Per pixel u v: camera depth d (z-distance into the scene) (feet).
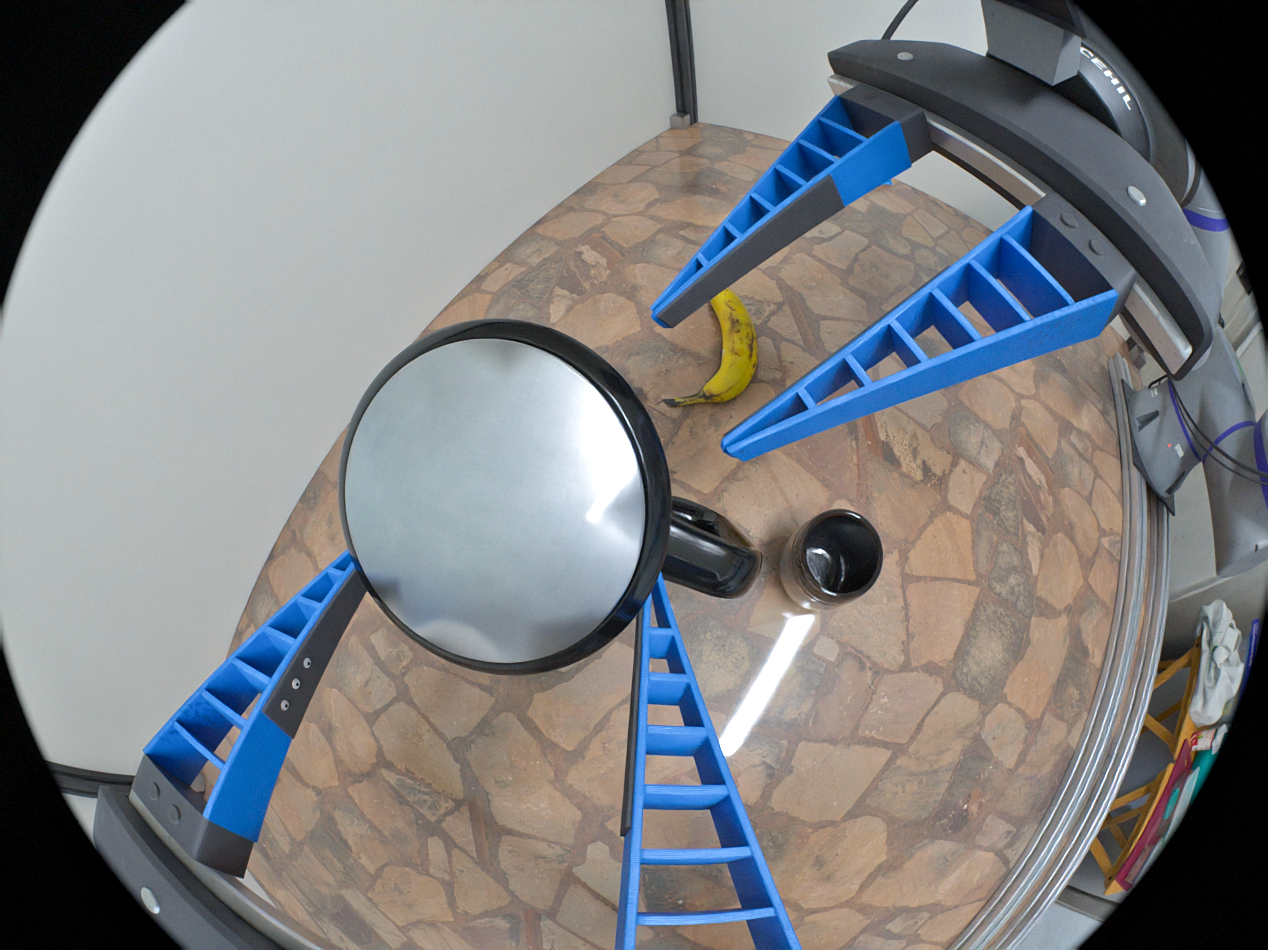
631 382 1.553
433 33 0.823
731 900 0.806
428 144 1.241
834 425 0.283
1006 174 0.173
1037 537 1.089
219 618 1.245
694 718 0.250
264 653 0.227
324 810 1.001
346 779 1.068
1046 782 0.672
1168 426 0.687
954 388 1.378
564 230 2.006
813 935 0.668
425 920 0.792
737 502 1.329
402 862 0.919
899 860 0.747
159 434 0.788
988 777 0.791
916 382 0.229
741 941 0.711
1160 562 0.736
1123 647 0.685
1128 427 1.038
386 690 1.210
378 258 1.402
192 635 1.081
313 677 0.237
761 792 0.967
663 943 0.745
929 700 0.979
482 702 1.174
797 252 1.750
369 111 0.912
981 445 1.271
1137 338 0.315
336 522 1.498
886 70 0.209
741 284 1.692
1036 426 1.253
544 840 0.967
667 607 0.323
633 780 0.198
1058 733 0.750
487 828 0.991
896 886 0.694
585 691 1.161
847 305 1.592
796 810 0.922
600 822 0.984
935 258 1.683
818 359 1.499
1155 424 0.788
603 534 0.279
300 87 0.599
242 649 0.204
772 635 1.157
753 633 1.168
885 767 0.922
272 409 1.275
